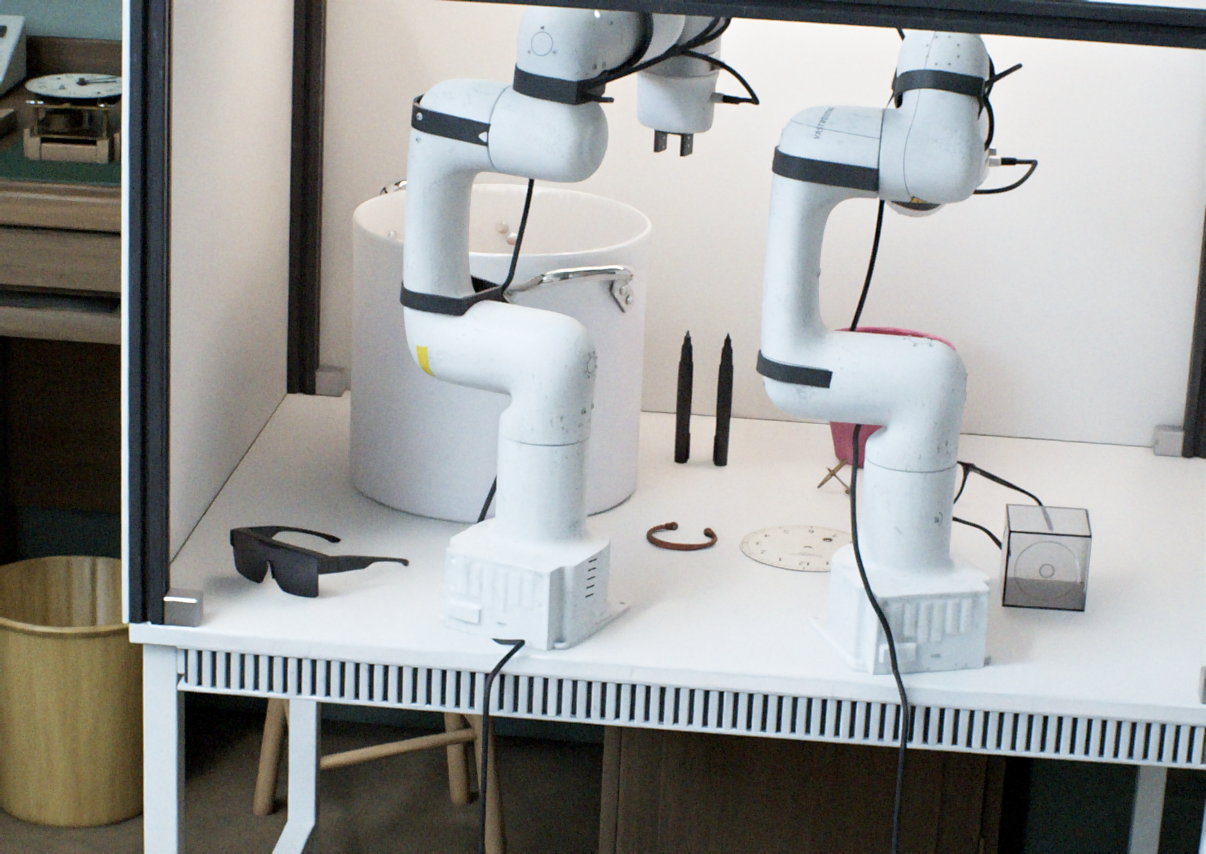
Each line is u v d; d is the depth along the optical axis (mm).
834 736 2782
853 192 2761
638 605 2945
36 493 4379
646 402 3509
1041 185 3393
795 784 3726
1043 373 3456
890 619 2792
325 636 2837
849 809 3728
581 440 2839
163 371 2770
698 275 3460
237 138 3151
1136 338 3434
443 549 3065
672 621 2910
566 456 2832
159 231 2730
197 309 3030
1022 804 3912
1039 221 3405
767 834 3750
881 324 3457
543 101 2730
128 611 2841
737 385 3493
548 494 2838
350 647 2823
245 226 3223
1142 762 2758
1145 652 2886
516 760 4381
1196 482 3360
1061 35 2604
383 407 3143
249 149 3213
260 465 3278
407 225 2826
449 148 2785
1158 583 3060
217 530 3087
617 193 3441
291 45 3388
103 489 4366
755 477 3312
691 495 3248
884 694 2774
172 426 2961
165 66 2687
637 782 3753
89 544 4447
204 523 3104
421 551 3057
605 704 2794
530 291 3027
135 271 2743
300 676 2814
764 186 3423
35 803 4094
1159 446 3438
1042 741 2765
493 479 3118
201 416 3084
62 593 4236
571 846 4127
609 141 3424
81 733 4049
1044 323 3439
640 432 3439
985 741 2770
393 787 4277
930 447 2791
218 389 3154
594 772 4354
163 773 2897
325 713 4483
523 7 3389
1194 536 3195
